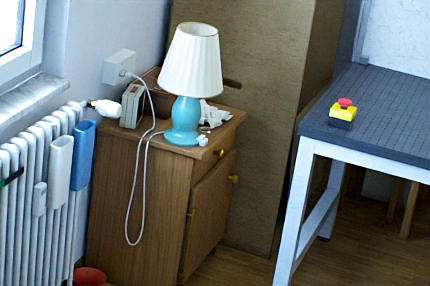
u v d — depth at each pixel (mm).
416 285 3791
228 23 3573
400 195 4304
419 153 3071
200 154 3230
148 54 3643
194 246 3457
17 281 2889
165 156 3287
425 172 3070
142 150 3310
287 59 3540
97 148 3369
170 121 3428
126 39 3421
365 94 3462
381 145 3086
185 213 3331
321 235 3997
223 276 3678
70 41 3028
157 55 3728
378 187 4378
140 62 3592
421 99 3495
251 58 3586
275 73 3573
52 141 2899
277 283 3374
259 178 3729
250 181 3747
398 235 4132
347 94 3438
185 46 3127
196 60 3128
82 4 3036
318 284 3712
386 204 4373
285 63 3547
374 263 3902
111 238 3468
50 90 2939
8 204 2743
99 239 3487
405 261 3946
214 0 3563
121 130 3311
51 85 2974
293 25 3490
